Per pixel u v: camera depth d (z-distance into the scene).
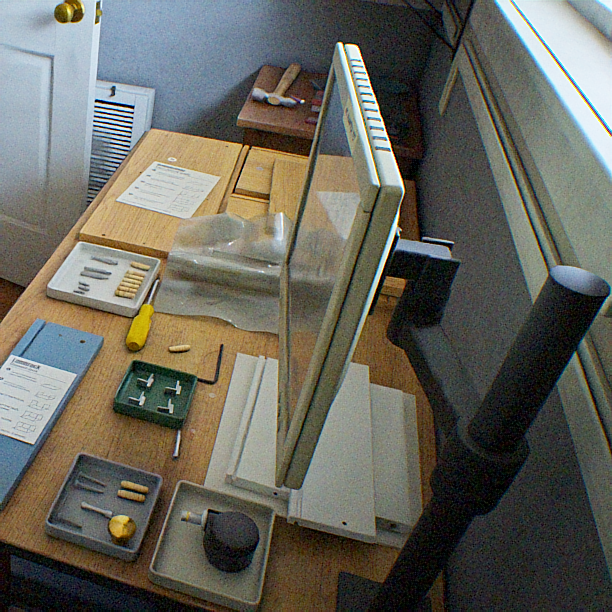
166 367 0.947
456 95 1.315
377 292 0.627
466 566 0.684
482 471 0.512
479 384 0.790
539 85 0.742
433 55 1.704
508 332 0.740
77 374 0.934
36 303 1.086
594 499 0.467
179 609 0.699
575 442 0.515
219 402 0.925
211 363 0.988
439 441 0.886
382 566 0.730
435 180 1.326
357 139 0.506
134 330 1.005
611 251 0.525
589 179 0.597
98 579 0.718
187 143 1.573
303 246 0.727
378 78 1.837
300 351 0.624
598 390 0.501
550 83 0.715
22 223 2.279
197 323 1.062
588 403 0.499
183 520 0.742
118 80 2.119
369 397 0.897
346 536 0.734
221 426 0.885
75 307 1.082
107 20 2.032
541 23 0.939
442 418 0.569
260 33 1.906
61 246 1.224
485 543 0.653
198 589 0.684
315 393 0.538
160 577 0.694
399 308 0.660
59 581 1.191
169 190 1.375
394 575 0.624
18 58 1.985
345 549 0.746
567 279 0.439
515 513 0.605
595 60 0.797
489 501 0.528
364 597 0.692
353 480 0.784
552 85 0.708
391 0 1.744
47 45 1.909
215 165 1.485
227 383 0.956
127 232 1.241
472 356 0.842
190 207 1.322
